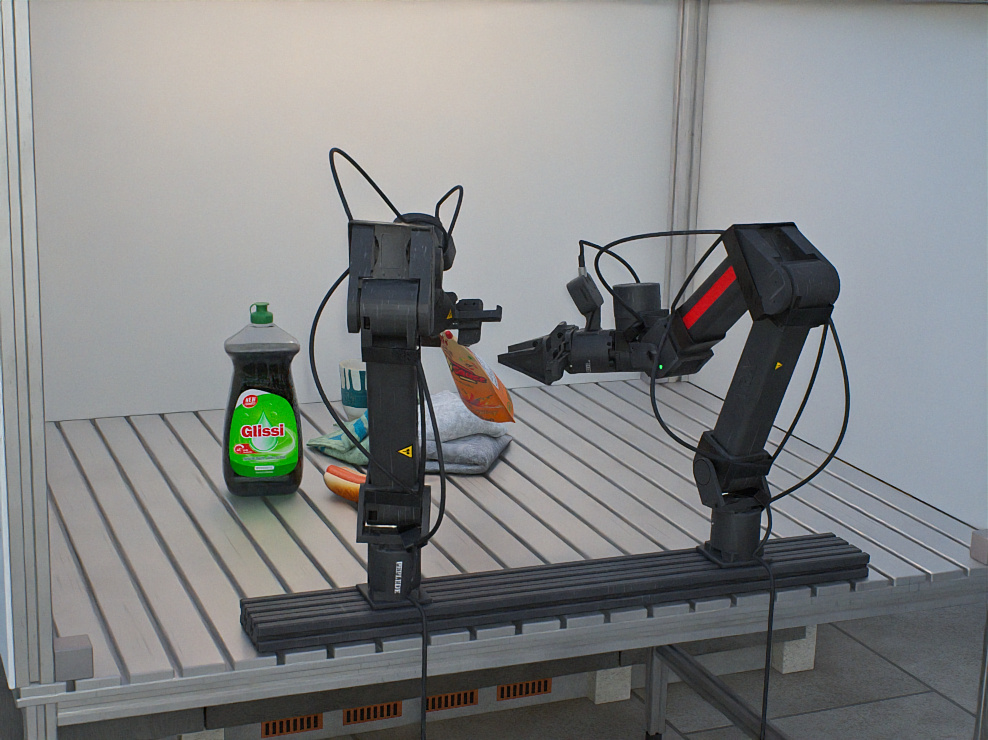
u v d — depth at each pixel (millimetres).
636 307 2177
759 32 2772
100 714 1791
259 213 2763
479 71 2844
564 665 3328
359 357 2883
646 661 3402
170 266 2730
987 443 2282
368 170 2813
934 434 2393
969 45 2266
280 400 2346
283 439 2359
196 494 2375
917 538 2270
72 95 2613
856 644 3741
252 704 3083
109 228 2681
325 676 1885
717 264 2953
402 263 1787
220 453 2570
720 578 2040
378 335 1770
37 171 2620
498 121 2877
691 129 2978
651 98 2970
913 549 2227
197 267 2746
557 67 2893
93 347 2715
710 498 2055
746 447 2036
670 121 2994
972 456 2315
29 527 1717
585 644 1997
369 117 2793
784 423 2775
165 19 2638
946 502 2376
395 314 1747
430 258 1763
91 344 2712
